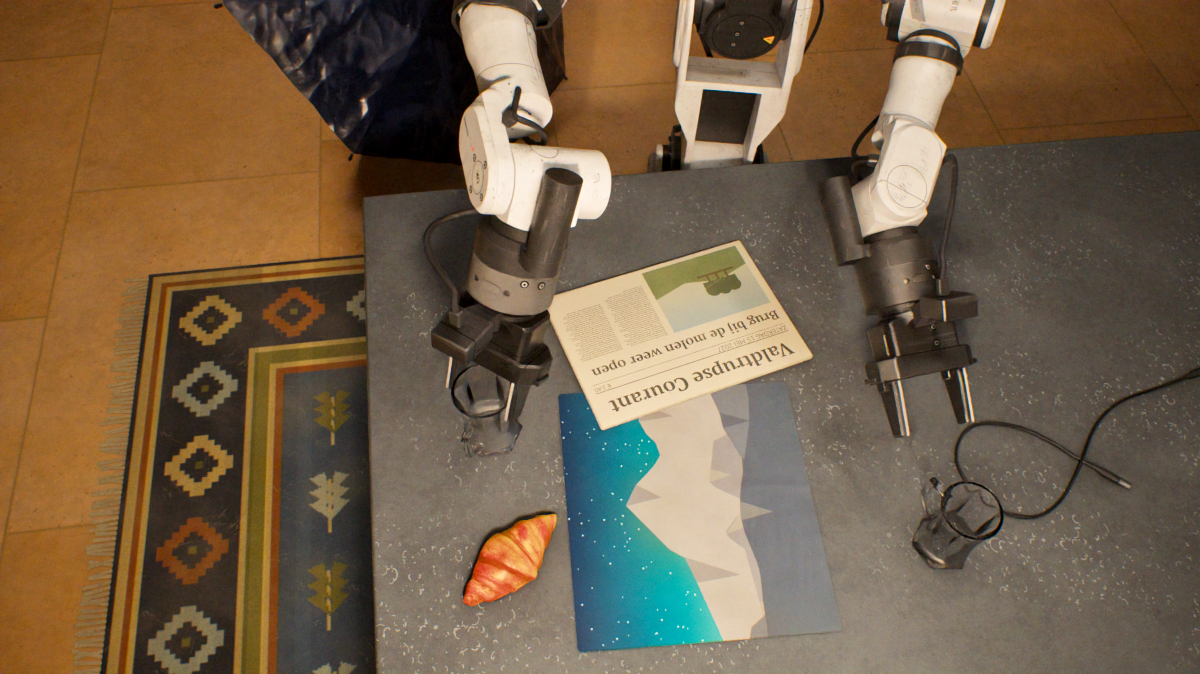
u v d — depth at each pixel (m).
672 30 2.773
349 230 2.296
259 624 1.755
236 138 2.450
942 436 1.158
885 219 1.035
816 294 1.271
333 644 1.742
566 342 1.197
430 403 1.150
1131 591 1.057
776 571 1.050
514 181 0.841
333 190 2.365
